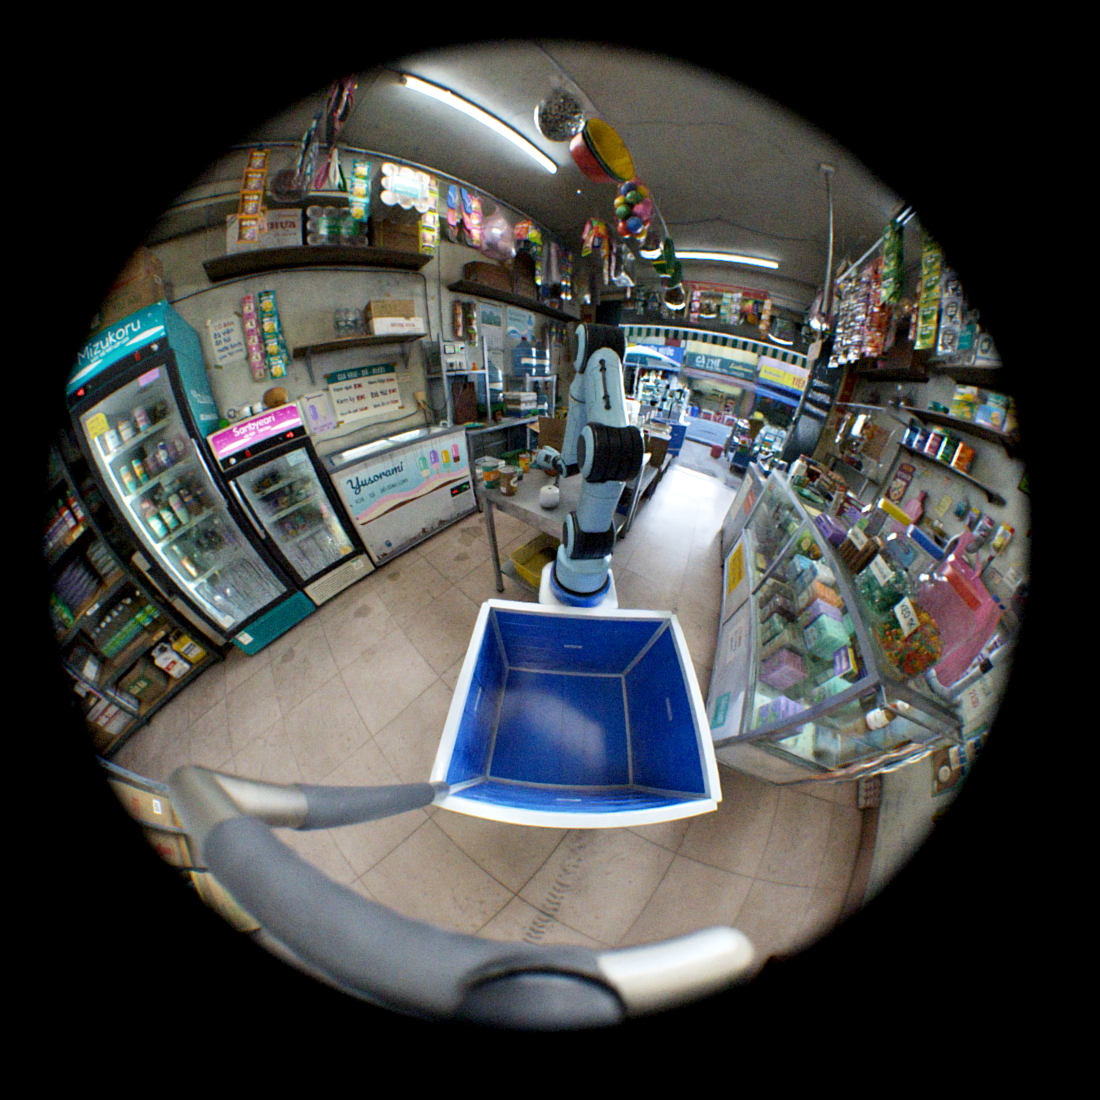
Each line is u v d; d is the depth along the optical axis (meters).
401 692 0.918
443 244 1.126
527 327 2.295
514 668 0.890
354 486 1.189
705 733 0.329
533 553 1.450
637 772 0.528
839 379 1.274
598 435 0.361
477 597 1.426
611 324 2.804
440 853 0.403
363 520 1.315
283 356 0.786
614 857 0.408
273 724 0.603
